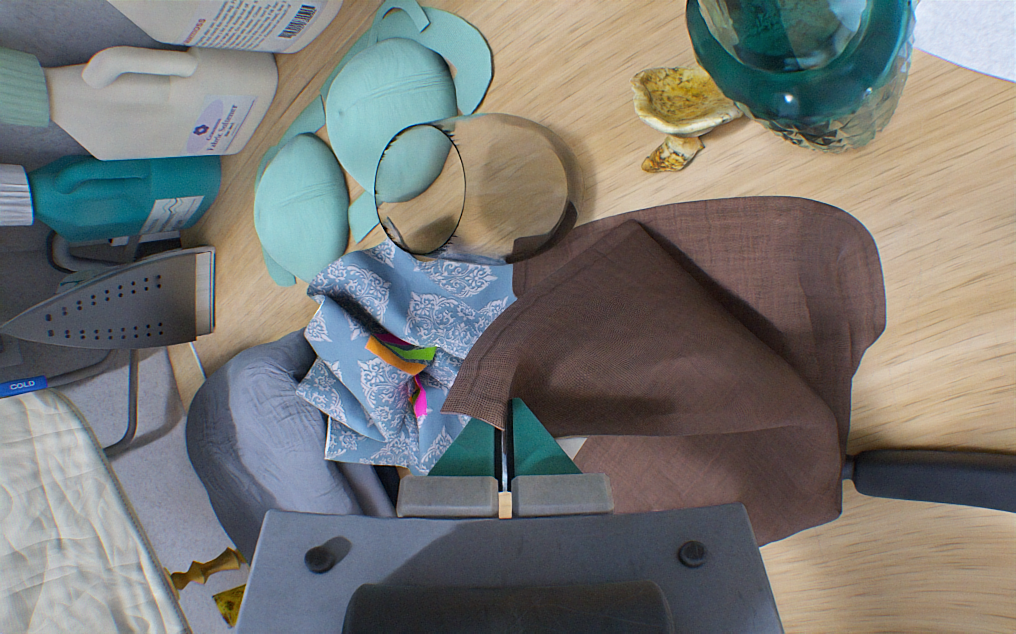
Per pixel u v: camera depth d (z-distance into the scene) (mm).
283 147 476
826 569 270
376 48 382
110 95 399
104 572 331
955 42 193
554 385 179
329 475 410
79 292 494
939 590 231
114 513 352
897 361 236
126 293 544
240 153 573
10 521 306
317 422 416
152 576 355
